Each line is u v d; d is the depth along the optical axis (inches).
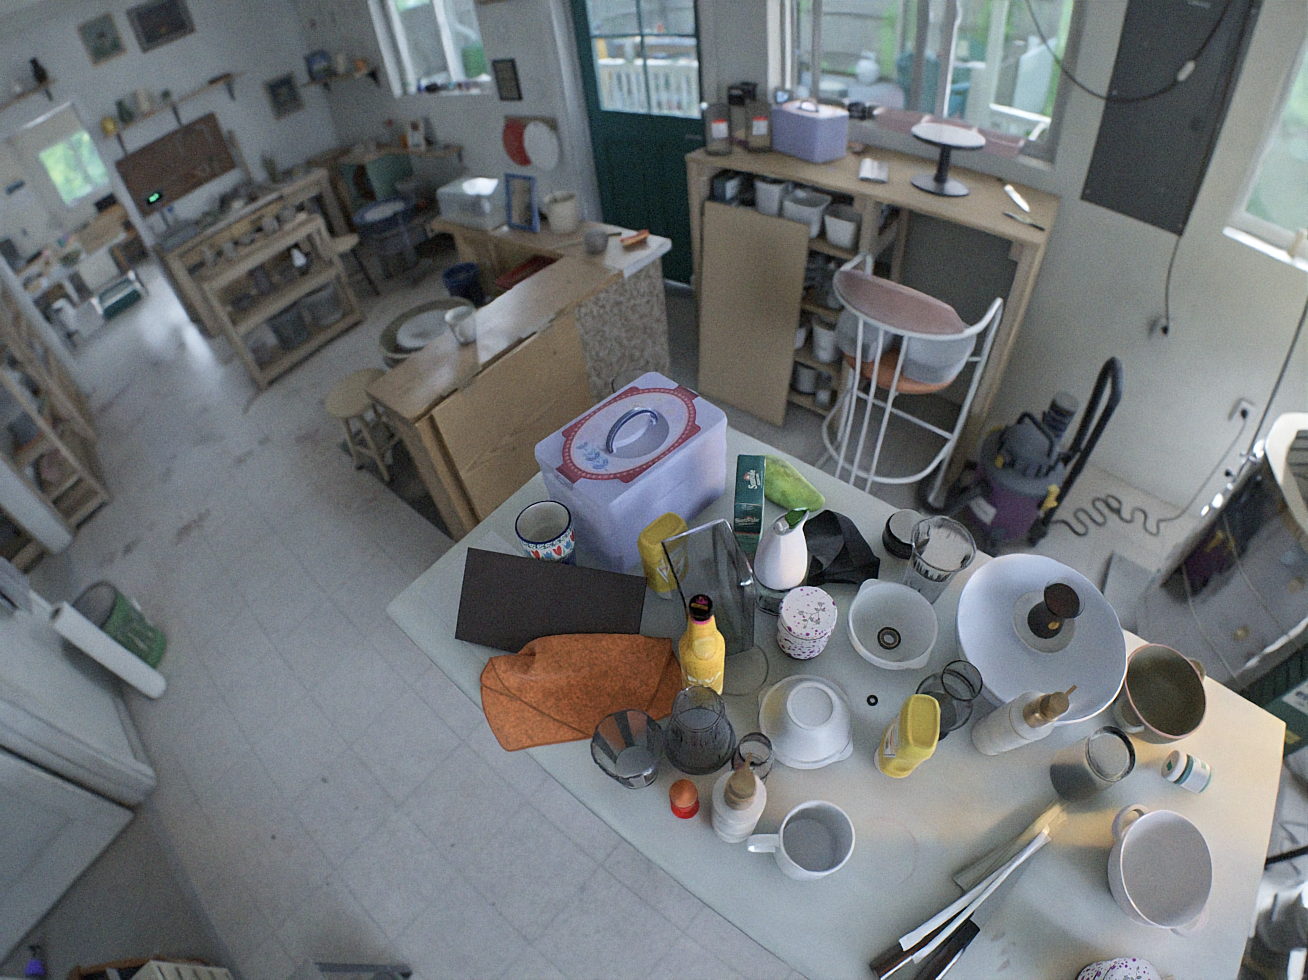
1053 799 23.97
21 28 83.12
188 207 154.83
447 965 54.13
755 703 30.11
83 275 223.72
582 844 62.66
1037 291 79.15
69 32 100.26
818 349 93.73
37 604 71.66
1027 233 59.58
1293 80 38.76
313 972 38.22
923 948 20.37
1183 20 41.77
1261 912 37.90
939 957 20.07
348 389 97.48
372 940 56.05
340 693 78.36
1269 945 35.44
